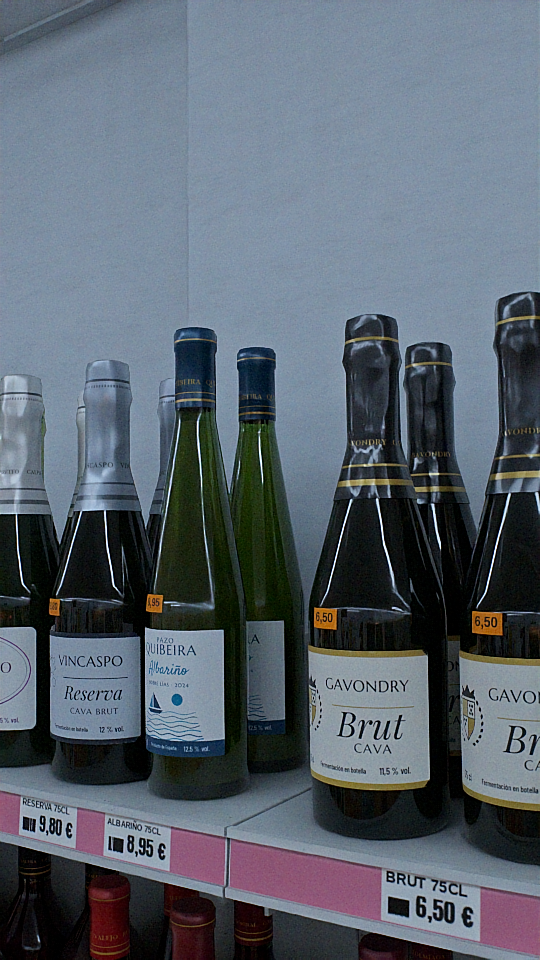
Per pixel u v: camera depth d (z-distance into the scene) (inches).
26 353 48.57
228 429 36.24
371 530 20.93
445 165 31.83
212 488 24.64
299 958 30.28
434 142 32.10
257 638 26.25
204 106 37.91
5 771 26.60
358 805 20.12
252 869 20.67
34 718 27.28
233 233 36.68
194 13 38.54
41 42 49.55
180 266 43.14
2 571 27.58
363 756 20.12
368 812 20.03
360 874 19.24
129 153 45.39
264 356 27.79
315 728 21.17
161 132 44.32
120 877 26.64
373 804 20.01
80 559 25.79
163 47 44.61
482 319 30.77
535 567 18.78
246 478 27.30
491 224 30.78
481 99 31.23
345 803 20.27
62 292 47.36
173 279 43.33
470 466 30.70
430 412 24.86
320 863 19.77
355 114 33.93
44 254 48.29
